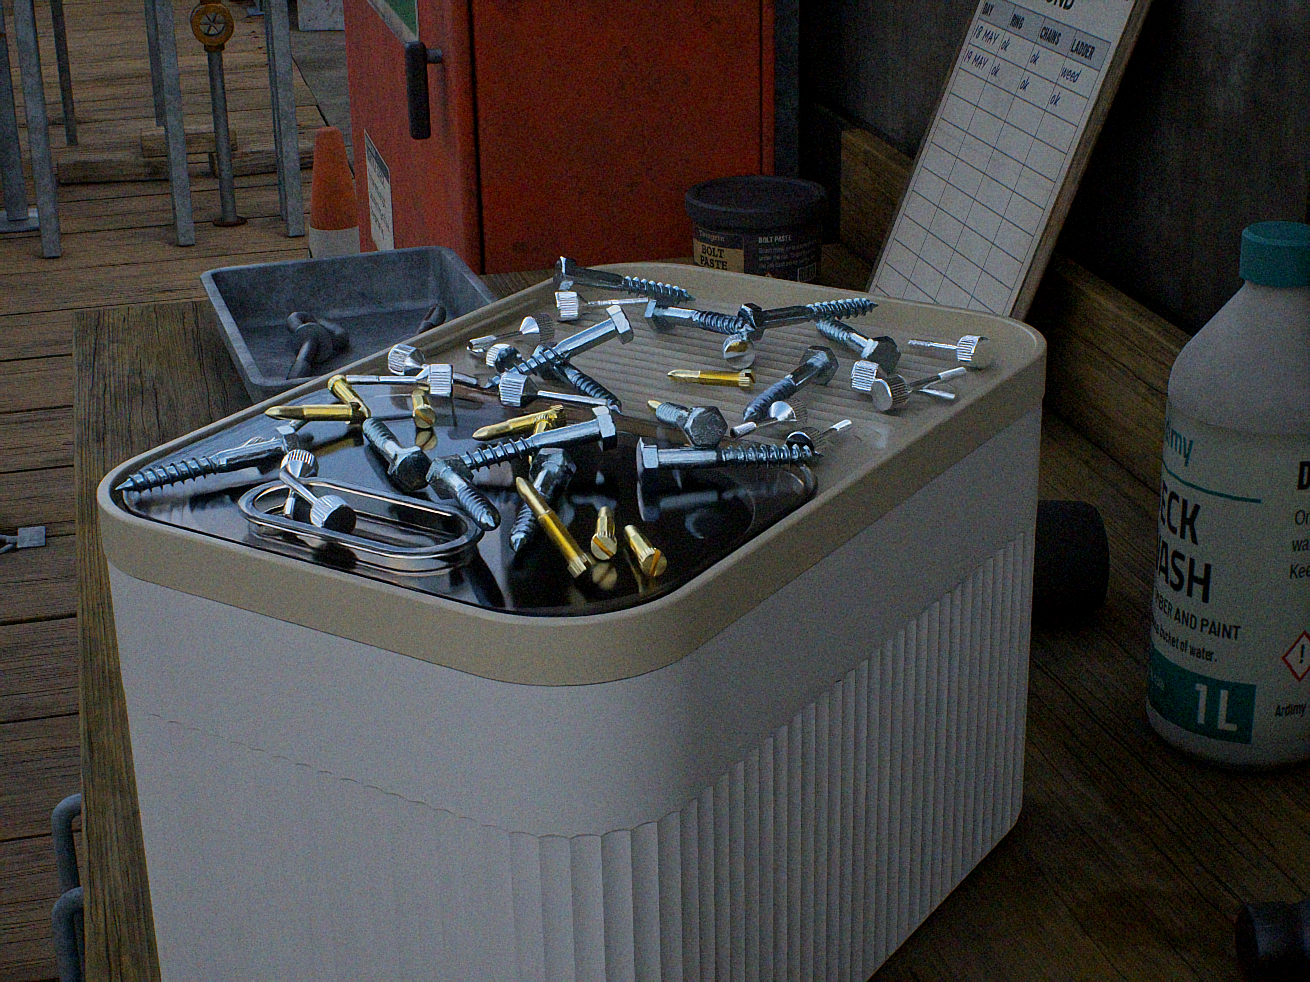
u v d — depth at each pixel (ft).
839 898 2.517
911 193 4.894
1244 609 2.996
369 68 7.394
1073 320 4.351
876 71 5.846
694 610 2.090
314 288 5.146
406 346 2.667
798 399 2.544
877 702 2.497
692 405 2.651
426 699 2.116
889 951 2.674
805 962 2.473
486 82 5.589
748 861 2.305
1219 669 3.042
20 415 13.120
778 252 5.146
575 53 5.618
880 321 2.940
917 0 5.493
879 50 5.805
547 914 2.143
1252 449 2.913
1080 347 4.333
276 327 5.103
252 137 19.956
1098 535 3.502
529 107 5.639
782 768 2.328
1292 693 3.038
